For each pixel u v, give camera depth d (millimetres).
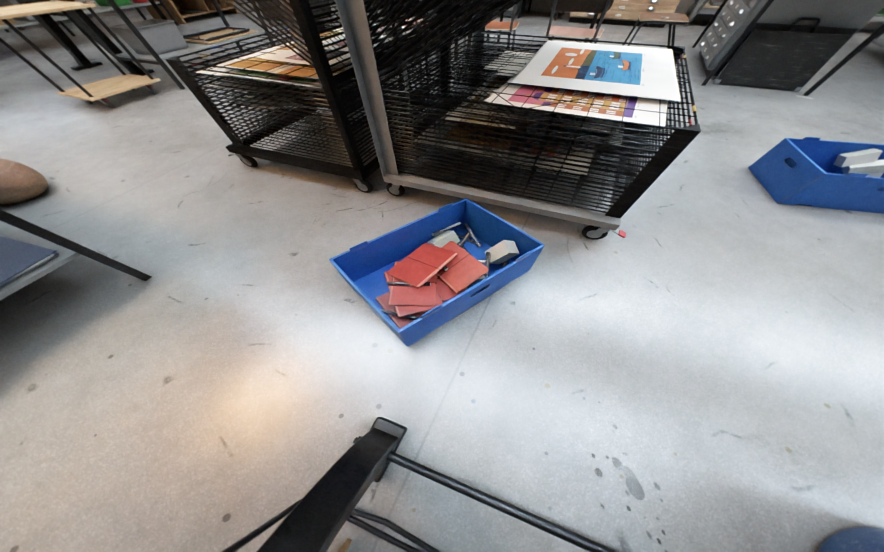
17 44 3585
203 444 775
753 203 1439
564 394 853
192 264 1195
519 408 829
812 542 645
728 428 793
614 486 712
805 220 1354
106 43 2355
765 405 831
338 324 1009
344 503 477
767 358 921
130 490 712
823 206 1404
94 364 920
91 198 1496
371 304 828
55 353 945
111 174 1644
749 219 1360
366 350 946
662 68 1141
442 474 676
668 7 3769
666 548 640
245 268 1179
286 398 850
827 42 2166
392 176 1358
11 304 1071
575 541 596
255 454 759
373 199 1477
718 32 2685
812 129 1962
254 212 1414
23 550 644
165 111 2218
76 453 763
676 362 914
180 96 2419
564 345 954
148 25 2448
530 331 988
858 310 1035
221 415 821
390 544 647
